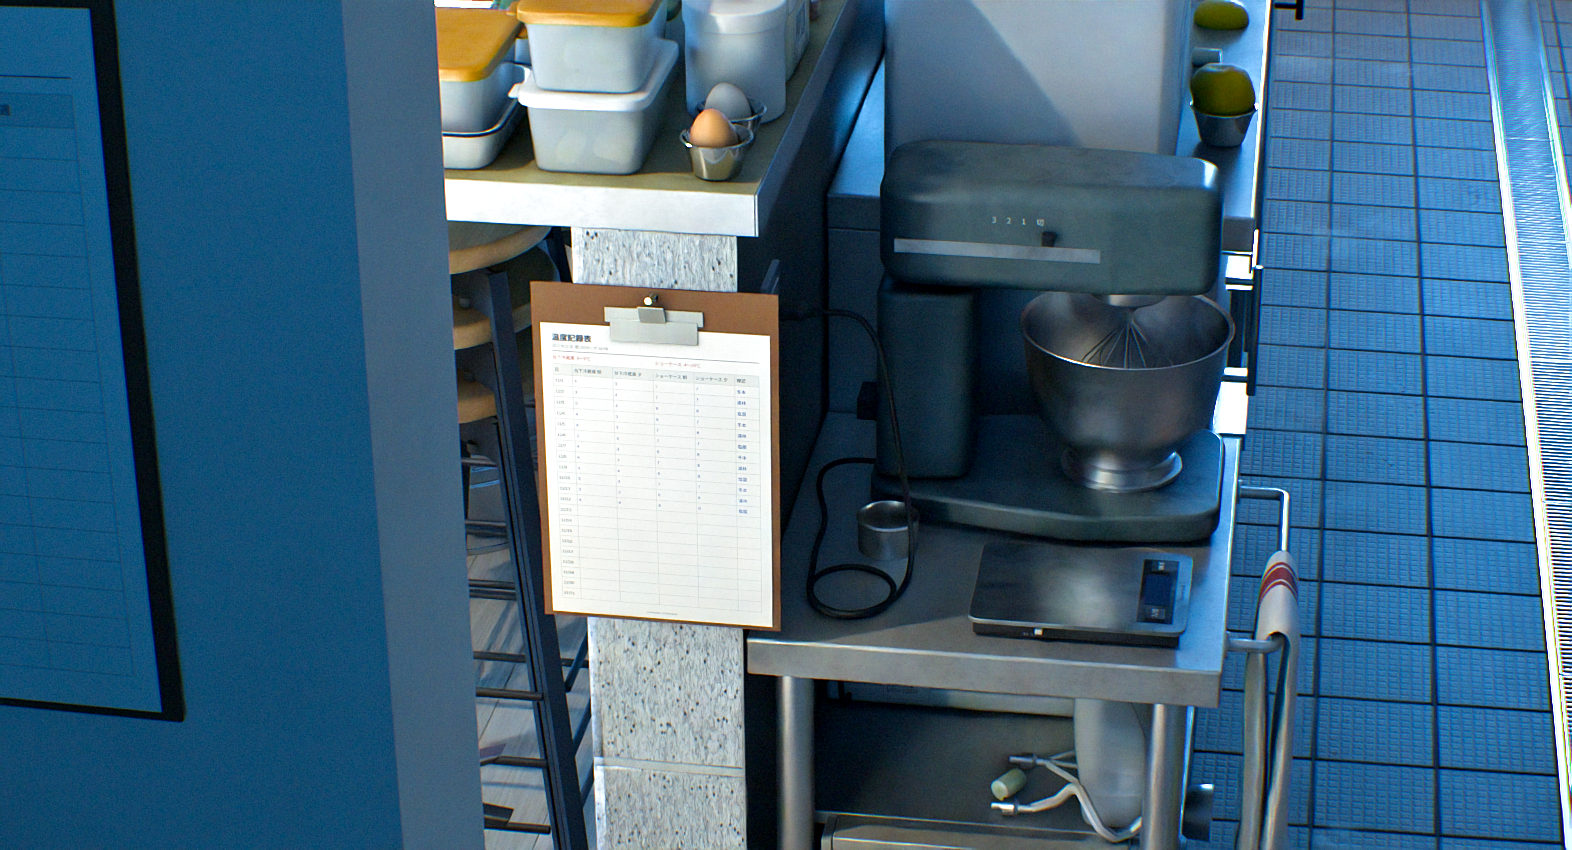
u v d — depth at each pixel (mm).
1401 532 4339
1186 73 3608
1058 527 3150
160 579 1246
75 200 1178
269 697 1272
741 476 2916
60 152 1170
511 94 2837
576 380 2902
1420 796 3743
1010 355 3382
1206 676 2940
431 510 1305
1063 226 3061
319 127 1157
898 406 3177
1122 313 3271
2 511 1244
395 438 1244
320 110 1154
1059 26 3218
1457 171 5540
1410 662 4025
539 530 3157
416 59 1236
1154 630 2964
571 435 2928
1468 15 6302
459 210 2856
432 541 1310
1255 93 3439
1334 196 5437
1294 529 4351
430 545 1307
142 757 1297
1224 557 3135
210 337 1204
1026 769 3228
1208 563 3125
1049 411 3155
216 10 1143
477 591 3558
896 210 3089
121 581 1248
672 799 3098
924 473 3208
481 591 3557
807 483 3289
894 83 3278
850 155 3432
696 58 2938
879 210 3333
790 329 3170
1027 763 3219
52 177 1175
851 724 3311
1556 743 3843
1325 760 3823
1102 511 3149
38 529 1244
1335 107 5828
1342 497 4435
